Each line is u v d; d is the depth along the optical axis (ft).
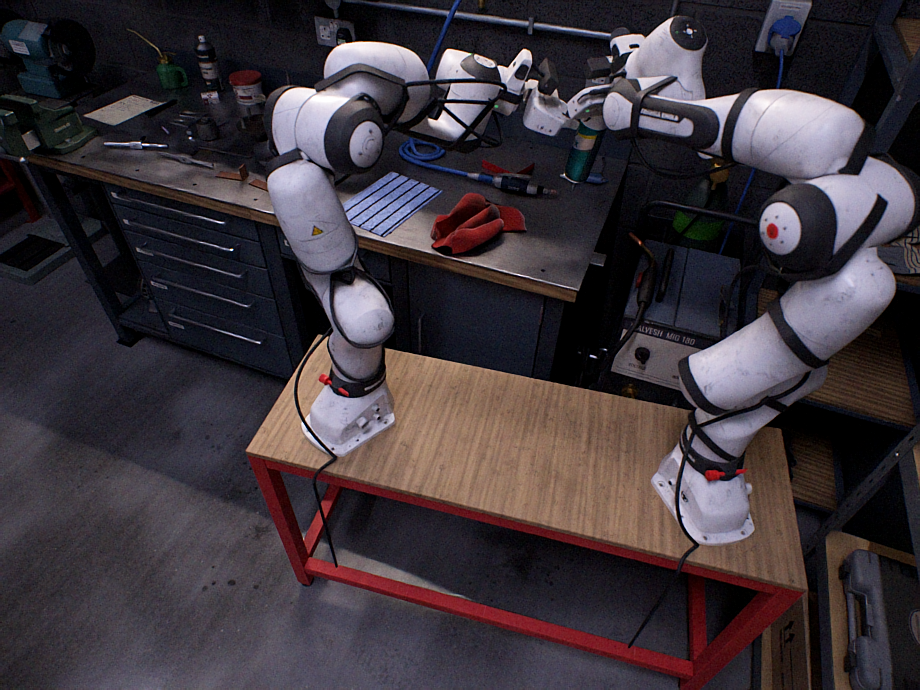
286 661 5.353
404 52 3.165
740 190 5.934
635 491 4.042
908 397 5.329
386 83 3.055
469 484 4.056
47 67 6.695
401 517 6.396
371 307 3.464
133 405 7.425
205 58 6.773
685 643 5.530
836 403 5.262
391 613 5.673
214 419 7.293
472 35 5.904
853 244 2.409
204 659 5.352
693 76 3.263
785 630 4.949
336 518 6.372
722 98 2.854
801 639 4.635
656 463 4.209
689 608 5.396
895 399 5.309
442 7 5.833
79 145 6.046
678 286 5.081
